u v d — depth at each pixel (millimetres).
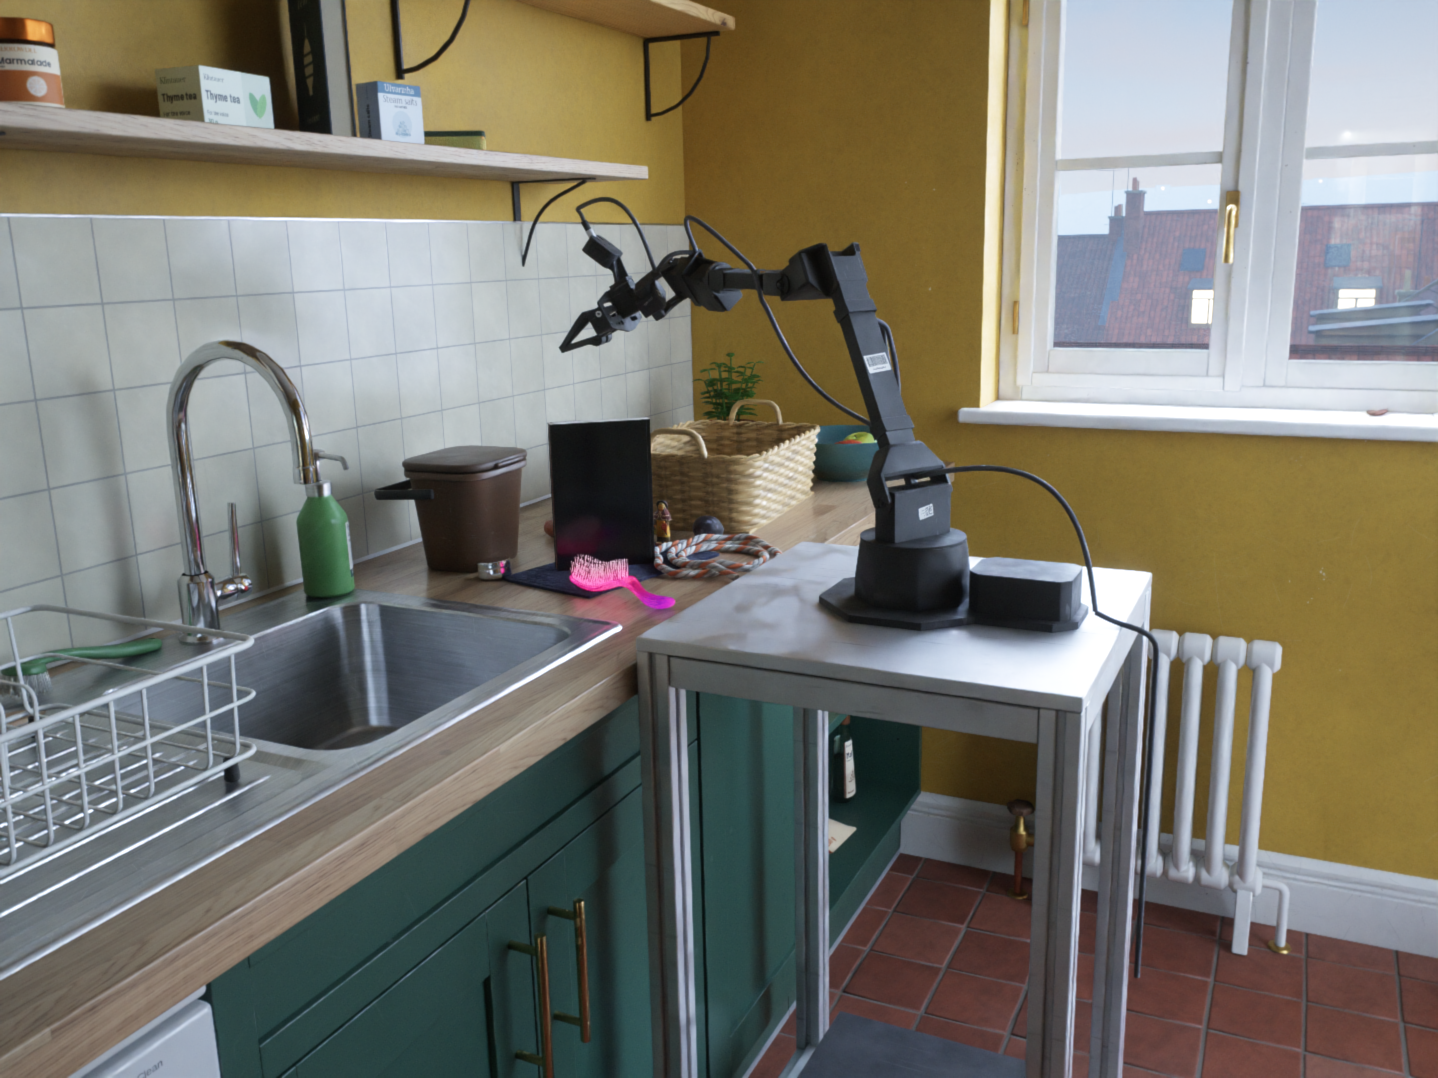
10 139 1207
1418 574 2231
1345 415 2298
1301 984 2272
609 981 1469
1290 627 2346
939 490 1418
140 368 1465
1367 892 2378
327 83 1516
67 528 1395
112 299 1424
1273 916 2460
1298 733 2381
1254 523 2334
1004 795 2675
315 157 1511
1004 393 2641
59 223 1357
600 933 1440
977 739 2674
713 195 2668
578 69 2281
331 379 1754
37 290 1339
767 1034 2124
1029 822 2644
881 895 2615
